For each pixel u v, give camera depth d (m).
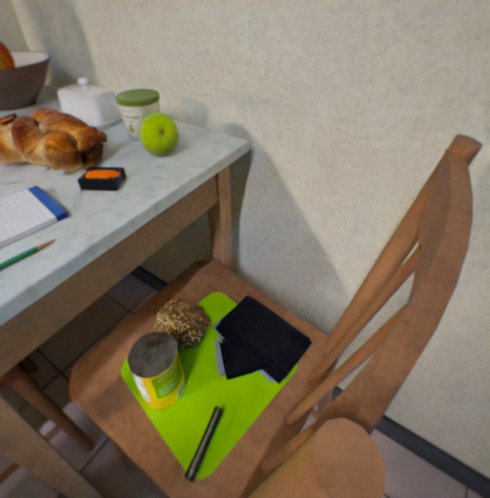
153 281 1.276
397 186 0.520
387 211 0.553
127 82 0.772
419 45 0.409
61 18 0.792
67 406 0.956
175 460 0.454
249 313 0.620
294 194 0.652
